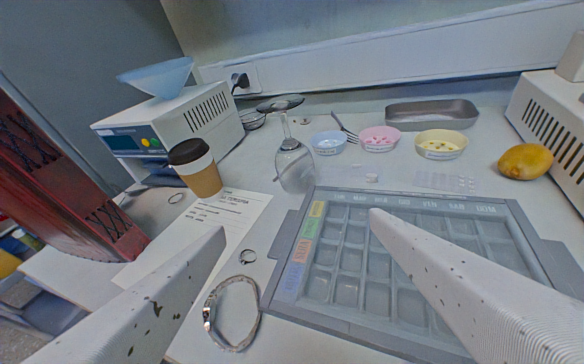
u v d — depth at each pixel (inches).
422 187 12.38
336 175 14.81
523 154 10.70
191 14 22.82
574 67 11.76
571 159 9.61
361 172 14.52
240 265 10.60
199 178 13.34
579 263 7.86
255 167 17.85
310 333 7.76
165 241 12.92
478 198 10.14
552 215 9.52
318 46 18.71
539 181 11.12
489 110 17.81
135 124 14.06
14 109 7.96
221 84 19.28
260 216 13.08
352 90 21.57
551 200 10.11
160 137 14.13
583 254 8.07
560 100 10.79
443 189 11.91
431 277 2.10
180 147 13.42
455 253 2.05
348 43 17.93
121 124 14.50
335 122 21.88
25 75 14.94
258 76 22.26
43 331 38.19
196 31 23.81
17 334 48.58
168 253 12.11
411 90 19.56
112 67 19.54
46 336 38.39
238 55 23.85
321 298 8.48
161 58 23.61
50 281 12.20
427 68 17.01
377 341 6.70
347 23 18.61
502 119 16.37
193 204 15.36
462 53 15.72
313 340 7.57
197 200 15.66
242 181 16.55
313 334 7.71
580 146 9.22
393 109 20.21
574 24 13.10
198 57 25.75
